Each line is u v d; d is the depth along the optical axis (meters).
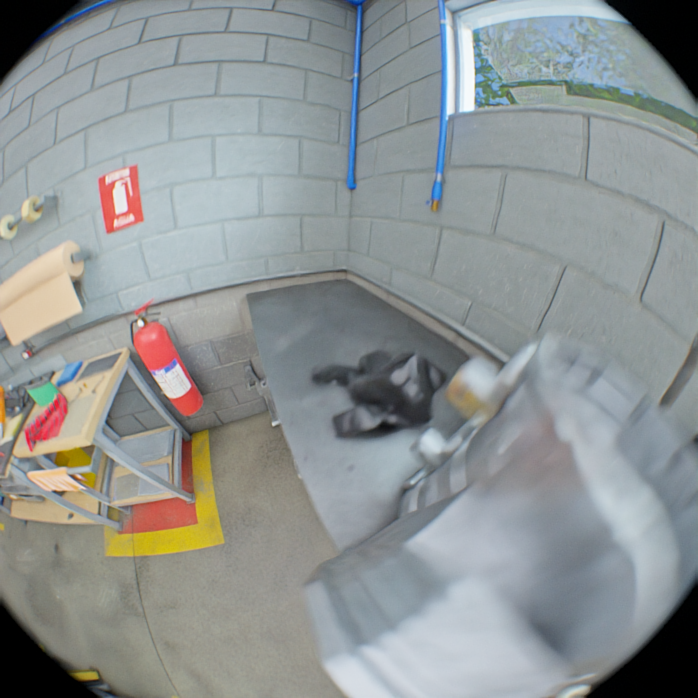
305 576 0.582
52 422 0.230
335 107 0.571
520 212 0.315
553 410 0.060
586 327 0.246
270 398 1.302
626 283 0.140
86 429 0.303
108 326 0.589
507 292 0.419
